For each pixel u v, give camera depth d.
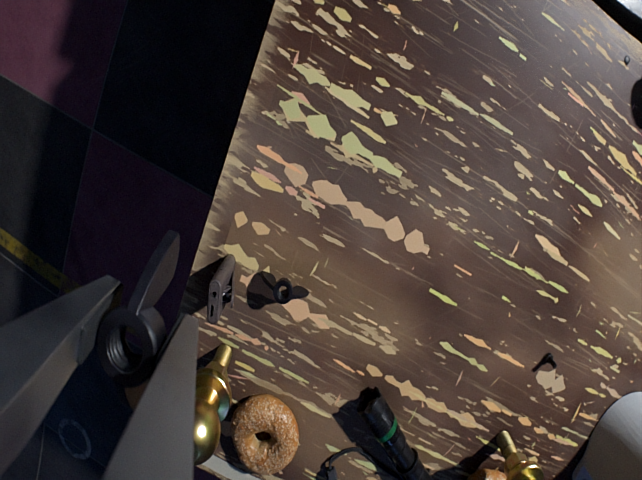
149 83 1.197
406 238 0.470
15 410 0.085
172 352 0.134
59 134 1.226
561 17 0.418
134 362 0.139
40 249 1.303
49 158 1.241
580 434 0.529
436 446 0.527
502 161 0.452
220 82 1.197
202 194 1.265
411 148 0.449
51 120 1.216
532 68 0.431
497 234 0.469
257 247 0.473
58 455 1.484
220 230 0.469
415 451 0.512
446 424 0.520
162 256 0.146
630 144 0.445
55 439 1.467
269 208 0.463
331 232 0.469
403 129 0.445
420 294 0.484
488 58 0.430
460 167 0.453
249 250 0.474
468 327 0.493
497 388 0.510
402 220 0.466
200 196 1.266
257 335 0.496
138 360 0.139
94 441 1.459
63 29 1.158
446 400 0.513
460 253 0.474
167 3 1.151
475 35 0.425
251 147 0.450
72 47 1.171
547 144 0.448
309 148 0.450
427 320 0.491
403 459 0.497
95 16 1.153
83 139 1.230
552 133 0.445
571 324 0.492
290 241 0.471
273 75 0.434
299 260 0.476
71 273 1.320
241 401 0.514
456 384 0.508
